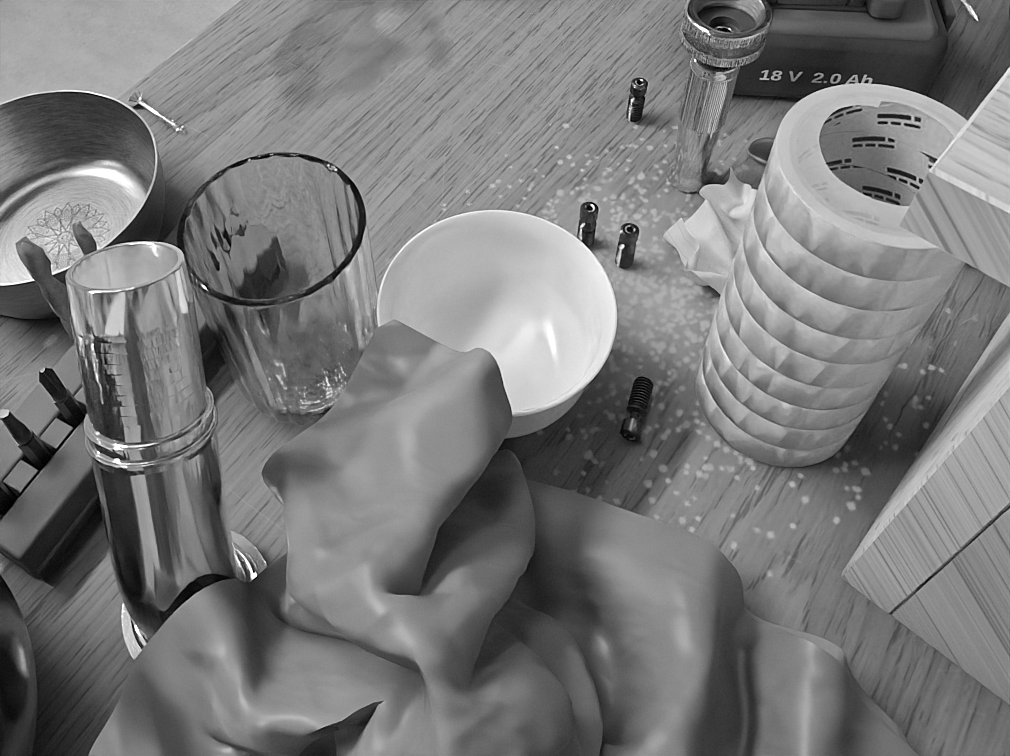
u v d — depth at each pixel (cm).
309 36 54.2
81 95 46.1
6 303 40.1
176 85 52.2
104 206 46.9
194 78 52.5
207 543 30.1
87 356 27.5
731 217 43.5
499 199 46.0
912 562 30.5
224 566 31.1
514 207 45.7
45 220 46.5
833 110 29.8
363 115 50.1
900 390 38.7
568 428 38.4
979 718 31.3
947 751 30.7
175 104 51.3
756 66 47.3
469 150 48.1
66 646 34.2
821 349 30.5
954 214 18.6
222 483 30.8
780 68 47.2
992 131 18.9
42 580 35.7
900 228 32.3
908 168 30.7
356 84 51.6
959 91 48.9
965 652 31.4
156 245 29.5
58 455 36.3
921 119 29.3
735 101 49.3
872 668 32.4
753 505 36.1
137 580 29.7
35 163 48.0
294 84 51.8
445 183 46.8
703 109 41.2
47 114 46.9
